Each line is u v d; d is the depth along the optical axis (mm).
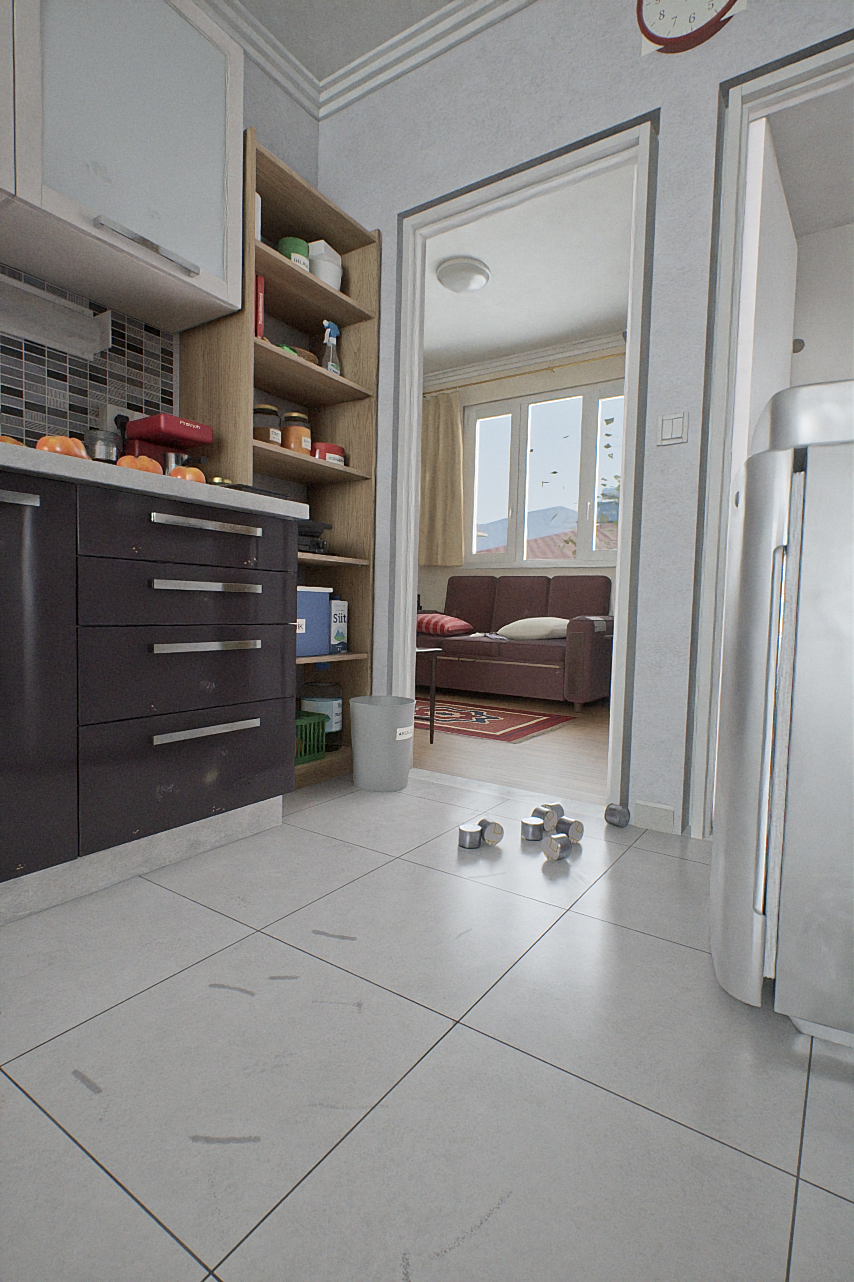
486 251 3501
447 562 5285
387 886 1431
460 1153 737
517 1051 909
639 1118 795
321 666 2368
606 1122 787
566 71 1924
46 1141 739
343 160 2427
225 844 1652
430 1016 982
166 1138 747
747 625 965
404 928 1247
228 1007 990
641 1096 831
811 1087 855
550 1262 617
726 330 1701
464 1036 938
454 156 2153
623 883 1479
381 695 2409
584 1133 770
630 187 2941
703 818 1780
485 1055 899
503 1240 637
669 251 1775
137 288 1730
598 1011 1005
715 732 1795
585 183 2922
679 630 1794
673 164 1762
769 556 935
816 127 2550
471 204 2139
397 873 1501
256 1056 885
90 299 1801
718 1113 806
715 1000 1041
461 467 5180
